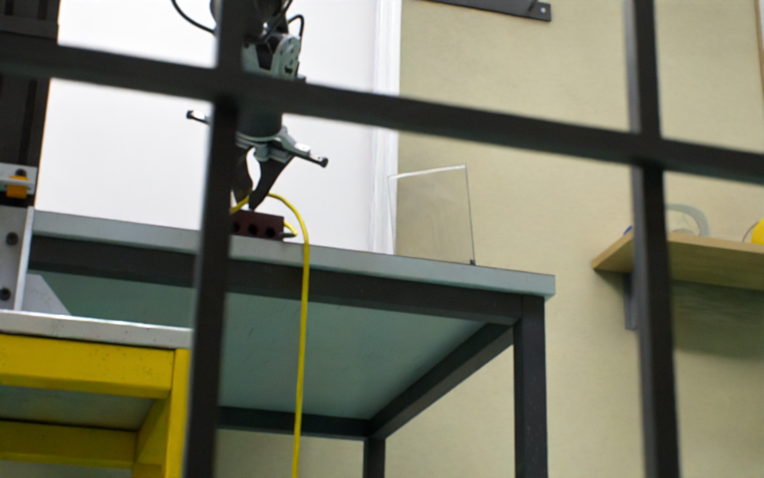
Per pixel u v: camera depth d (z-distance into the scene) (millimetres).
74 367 1007
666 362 149
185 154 2363
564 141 152
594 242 2838
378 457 2232
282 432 2216
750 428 2792
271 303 1699
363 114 145
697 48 3096
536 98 2921
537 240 2800
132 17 2425
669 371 149
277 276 1560
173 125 2376
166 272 1522
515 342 1643
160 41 2425
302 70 2489
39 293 1164
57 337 1014
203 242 138
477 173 2814
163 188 2329
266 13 1410
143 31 2422
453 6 2942
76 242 1503
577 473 2645
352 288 1582
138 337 1027
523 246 2786
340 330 1798
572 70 2974
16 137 1207
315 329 1796
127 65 139
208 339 135
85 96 2346
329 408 2189
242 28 148
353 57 2531
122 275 1519
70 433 1269
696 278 2852
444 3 2938
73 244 1502
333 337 1828
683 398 2771
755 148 3045
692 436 2746
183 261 1532
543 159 2873
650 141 155
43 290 1165
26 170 1197
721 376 2815
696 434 2751
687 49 3087
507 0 2983
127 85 140
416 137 2802
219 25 148
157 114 2374
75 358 1010
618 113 2970
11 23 1241
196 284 138
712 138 3020
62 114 2322
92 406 1208
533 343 1626
